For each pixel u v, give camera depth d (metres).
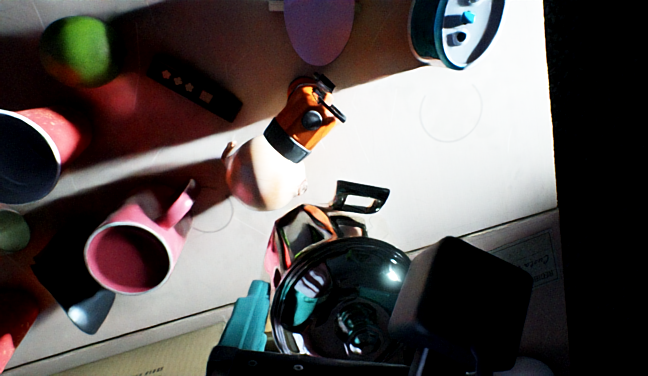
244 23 0.428
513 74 0.472
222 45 0.434
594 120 1.312
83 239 0.471
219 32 0.429
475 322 0.092
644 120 1.327
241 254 0.524
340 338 0.254
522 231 0.549
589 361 1.695
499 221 0.540
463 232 0.541
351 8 0.380
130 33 0.422
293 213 0.301
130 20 0.418
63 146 0.374
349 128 0.478
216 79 0.446
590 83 1.266
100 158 0.465
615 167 1.379
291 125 0.332
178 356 0.519
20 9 0.406
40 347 0.547
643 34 1.226
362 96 0.466
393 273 0.258
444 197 0.520
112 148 0.462
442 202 0.523
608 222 1.457
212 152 0.474
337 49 0.391
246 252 0.524
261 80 0.450
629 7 1.194
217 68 0.442
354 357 0.244
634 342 1.678
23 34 0.414
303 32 0.383
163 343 0.550
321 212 0.297
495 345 0.091
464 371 0.102
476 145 0.499
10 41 0.415
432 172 0.507
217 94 0.442
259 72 0.447
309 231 0.277
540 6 0.448
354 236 0.259
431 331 0.091
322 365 0.171
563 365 0.645
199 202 0.494
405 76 0.462
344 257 0.251
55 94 0.437
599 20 1.200
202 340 0.533
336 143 0.483
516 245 0.555
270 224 0.513
